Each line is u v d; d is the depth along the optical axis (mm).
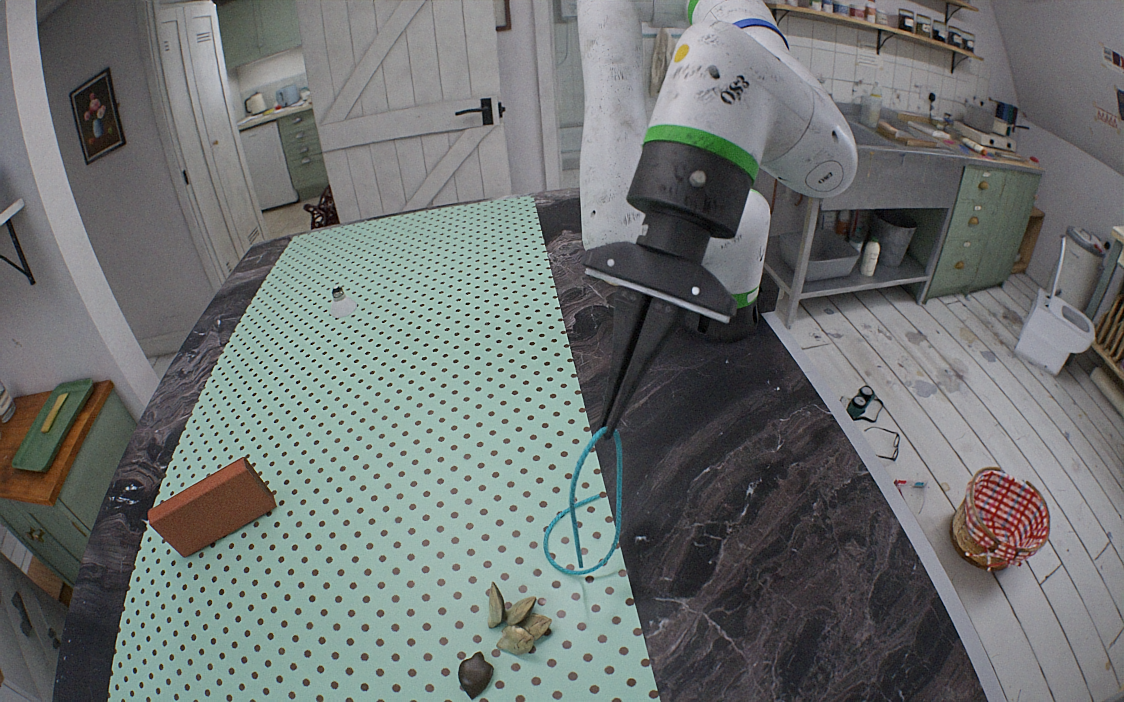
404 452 670
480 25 1571
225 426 703
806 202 2476
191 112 2027
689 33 369
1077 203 1956
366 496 607
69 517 532
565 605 487
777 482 603
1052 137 2032
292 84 3732
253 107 3545
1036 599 926
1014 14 1615
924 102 2156
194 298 2113
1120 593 746
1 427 592
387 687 397
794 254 2141
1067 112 1729
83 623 342
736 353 817
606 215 730
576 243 1152
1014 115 2160
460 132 1835
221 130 2408
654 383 770
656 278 398
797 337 2137
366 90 1685
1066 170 1987
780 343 832
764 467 626
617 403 421
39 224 512
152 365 2154
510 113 1960
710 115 353
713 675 409
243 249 2751
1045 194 2246
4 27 237
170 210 1799
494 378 791
